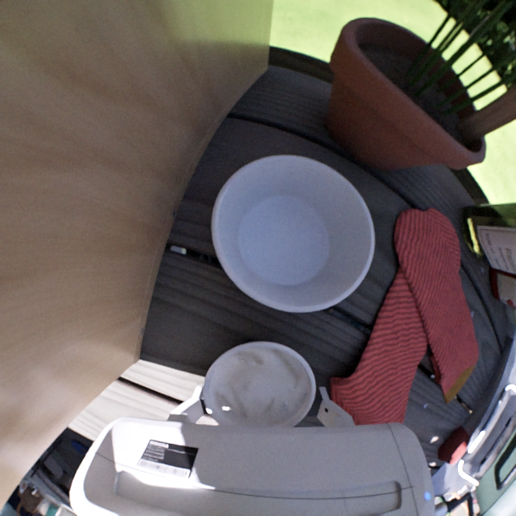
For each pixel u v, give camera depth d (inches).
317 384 6.49
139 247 3.69
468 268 3.66
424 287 4.33
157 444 3.95
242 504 2.91
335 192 3.00
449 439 7.36
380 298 5.04
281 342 5.96
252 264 4.79
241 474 3.31
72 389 3.18
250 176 2.93
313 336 5.79
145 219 3.32
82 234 2.00
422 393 6.35
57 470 65.54
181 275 5.28
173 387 6.94
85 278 2.54
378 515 2.18
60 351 2.56
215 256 5.10
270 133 3.11
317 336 5.78
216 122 2.77
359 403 5.52
